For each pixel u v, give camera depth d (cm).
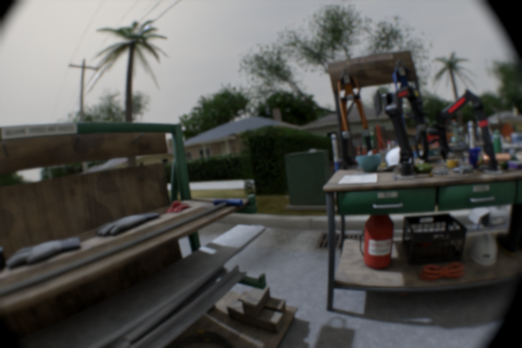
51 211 51.4
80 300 54.1
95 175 68.9
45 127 46.6
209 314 109.2
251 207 83.8
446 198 67.9
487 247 65.2
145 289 61.0
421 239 93.9
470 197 60.3
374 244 105.2
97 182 69.6
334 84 147.1
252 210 83.8
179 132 103.3
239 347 81.1
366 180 98.4
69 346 27.6
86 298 56.6
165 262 95.7
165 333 56.1
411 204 78.1
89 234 54.9
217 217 67.4
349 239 157.5
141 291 59.5
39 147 44.9
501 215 97.8
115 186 76.8
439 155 340.2
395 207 79.6
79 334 33.2
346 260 126.6
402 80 115.3
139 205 86.8
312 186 290.5
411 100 89.5
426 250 94.5
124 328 40.8
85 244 45.6
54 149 50.0
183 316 64.7
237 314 101.2
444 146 83.7
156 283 65.3
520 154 60.4
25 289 19.4
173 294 58.6
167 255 97.5
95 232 57.1
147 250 43.5
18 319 28.8
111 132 70.9
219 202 81.7
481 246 69.7
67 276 27.5
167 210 80.0
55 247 37.0
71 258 35.8
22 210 41.2
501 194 49.3
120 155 74.3
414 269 92.6
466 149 305.6
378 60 124.5
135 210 84.7
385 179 94.4
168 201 102.1
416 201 76.6
